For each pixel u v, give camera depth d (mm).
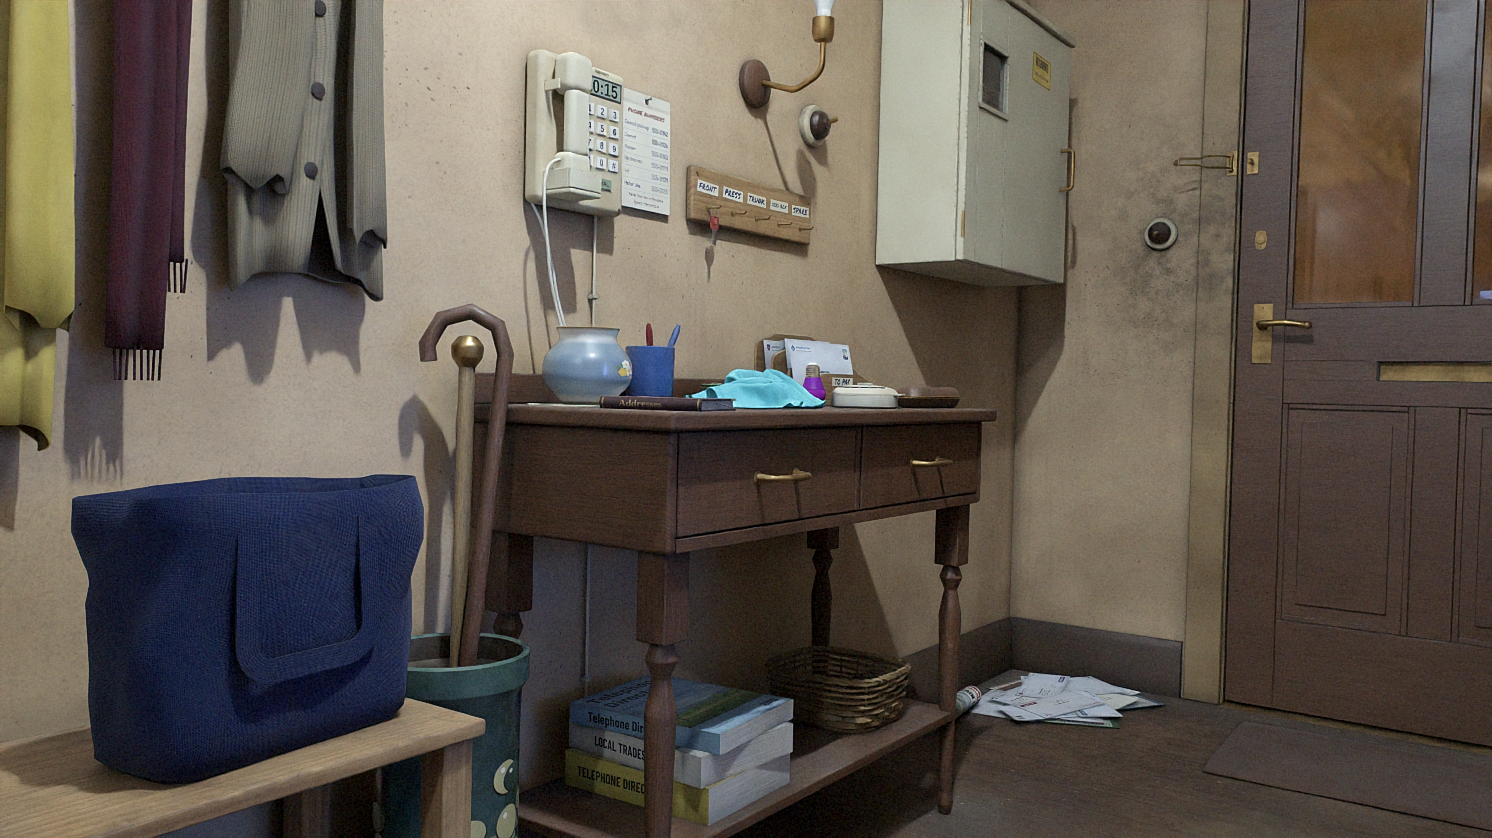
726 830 1570
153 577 1018
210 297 1332
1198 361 2996
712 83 2092
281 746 1112
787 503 1623
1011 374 3279
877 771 2399
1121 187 3129
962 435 2092
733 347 2173
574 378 1572
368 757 1124
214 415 1341
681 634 1458
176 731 1014
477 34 1641
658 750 1449
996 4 2573
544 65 1697
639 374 1778
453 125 1611
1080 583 3206
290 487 1266
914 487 1943
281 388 1409
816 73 2101
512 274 1710
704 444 1460
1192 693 3013
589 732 1709
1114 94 3139
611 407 1489
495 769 1417
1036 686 3034
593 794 1682
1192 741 2663
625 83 1900
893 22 2574
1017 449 3312
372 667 1202
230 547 1049
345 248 1425
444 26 1593
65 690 1219
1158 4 3068
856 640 2599
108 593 1019
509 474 1573
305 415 1437
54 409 1200
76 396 1217
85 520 1042
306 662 1119
